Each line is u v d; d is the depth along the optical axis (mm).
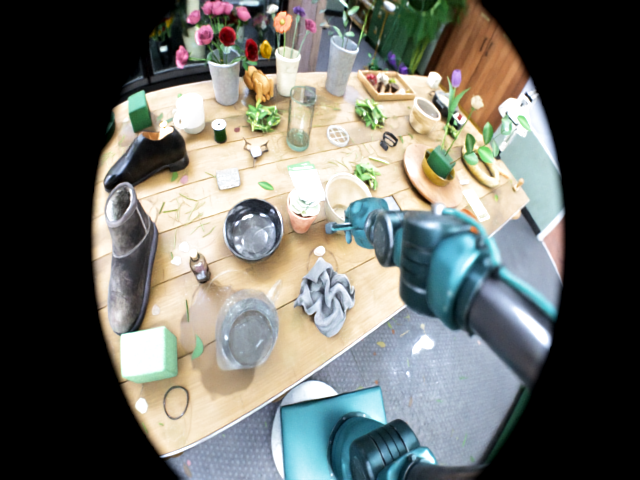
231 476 990
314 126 960
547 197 2514
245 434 1102
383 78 1295
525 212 2858
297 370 517
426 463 294
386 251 315
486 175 1100
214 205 658
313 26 806
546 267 2521
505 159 2966
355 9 815
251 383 479
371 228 370
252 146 811
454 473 220
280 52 934
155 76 1821
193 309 514
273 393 481
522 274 2289
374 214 393
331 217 650
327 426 556
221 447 1041
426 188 906
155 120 754
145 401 395
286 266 630
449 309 198
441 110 1334
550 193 2459
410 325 1651
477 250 187
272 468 1060
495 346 163
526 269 2354
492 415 1462
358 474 377
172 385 430
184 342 476
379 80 1341
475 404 1478
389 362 1484
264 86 901
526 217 2858
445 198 912
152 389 412
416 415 1361
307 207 623
